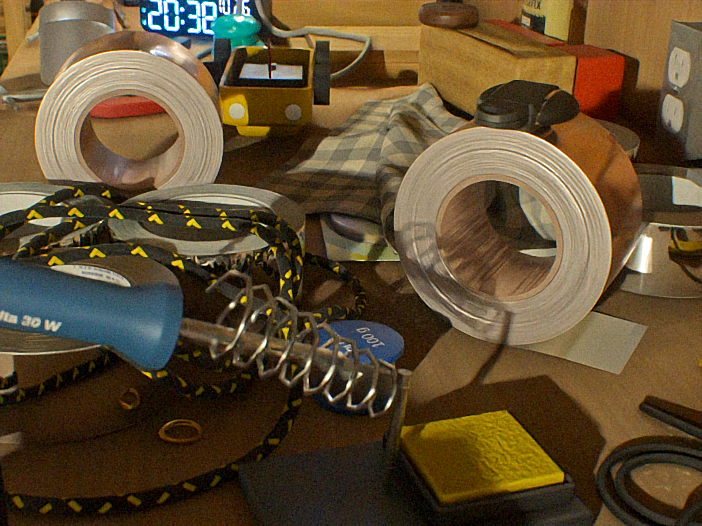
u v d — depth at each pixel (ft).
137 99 3.335
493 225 2.477
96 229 2.032
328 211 2.492
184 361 1.863
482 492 1.409
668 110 2.833
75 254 1.822
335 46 3.861
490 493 1.415
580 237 1.807
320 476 1.496
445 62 3.339
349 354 1.399
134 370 1.632
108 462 1.570
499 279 1.991
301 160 2.913
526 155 1.801
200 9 4.409
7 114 3.306
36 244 1.876
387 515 1.417
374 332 1.771
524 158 1.805
